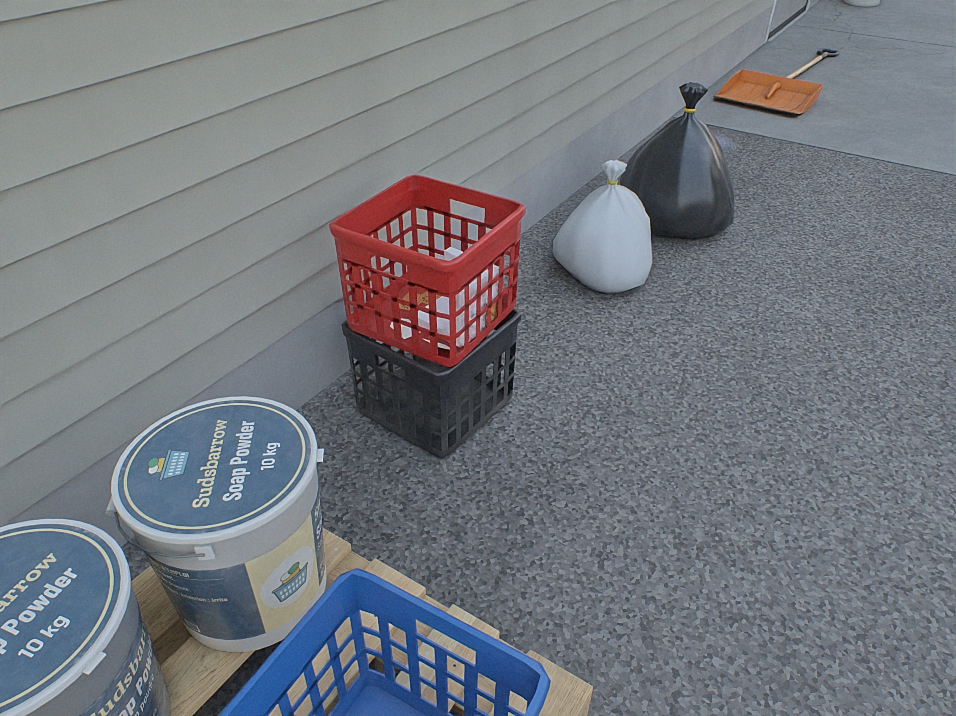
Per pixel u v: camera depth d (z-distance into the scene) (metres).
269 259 1.667
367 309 1.658
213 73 1.378
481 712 1.067
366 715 1.148
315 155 1.676
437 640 1.257
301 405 1.948
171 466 1.123
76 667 0.866
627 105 3.180
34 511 1.374
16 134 1.124
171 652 1.365
